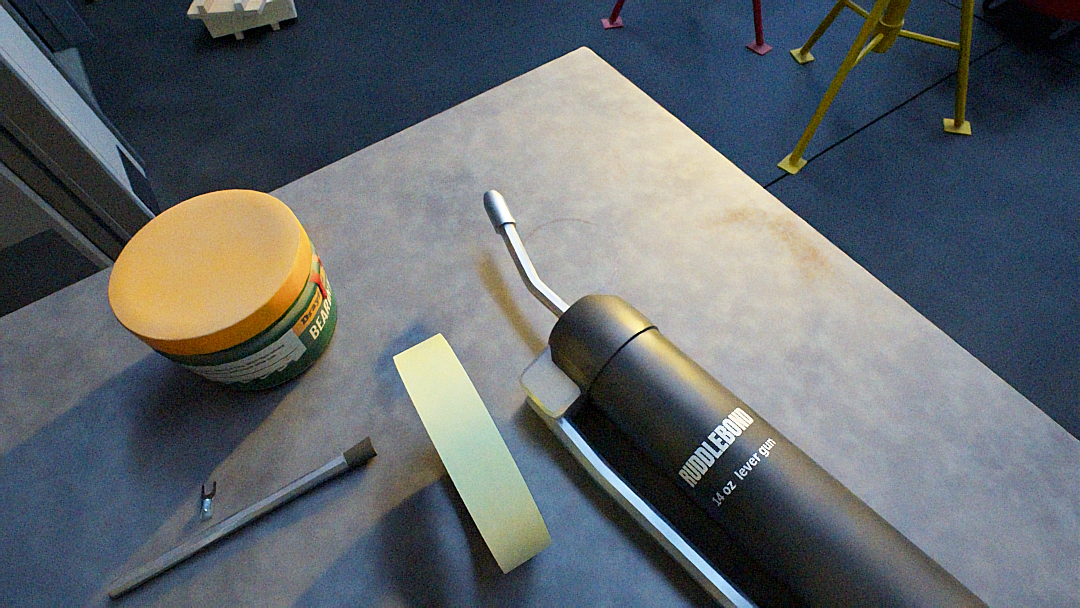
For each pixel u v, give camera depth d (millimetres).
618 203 445
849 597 250
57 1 2115
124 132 1933
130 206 1480
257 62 2103
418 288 413
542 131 494
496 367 376
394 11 2232
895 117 1763
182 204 356
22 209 1294
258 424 364
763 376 362
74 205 1402
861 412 346
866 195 1604
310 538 325
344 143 1841
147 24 2282
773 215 430
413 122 1877
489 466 232
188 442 360
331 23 2212
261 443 357
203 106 1984
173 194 1761
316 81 2023
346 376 378
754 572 303
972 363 358
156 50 2181
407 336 392
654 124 491
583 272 412
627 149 476
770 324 381
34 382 389
